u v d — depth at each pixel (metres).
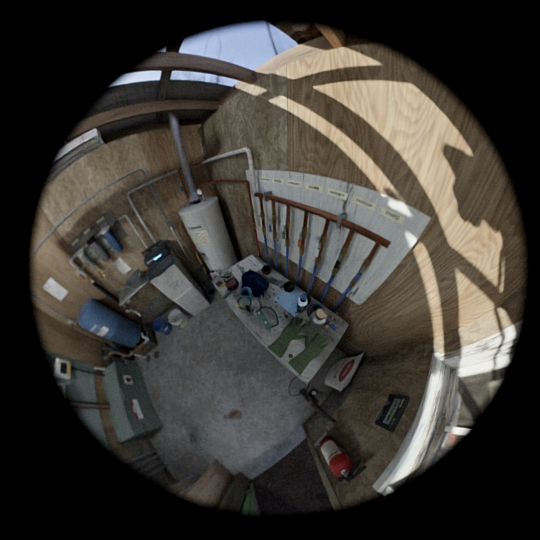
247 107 0.392
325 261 0.746
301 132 0.376
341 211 0.495
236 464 0.414
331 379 0.917
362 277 0.602
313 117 0.299
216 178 1.115
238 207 1.151
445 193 0.167
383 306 0.596
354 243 0.538
